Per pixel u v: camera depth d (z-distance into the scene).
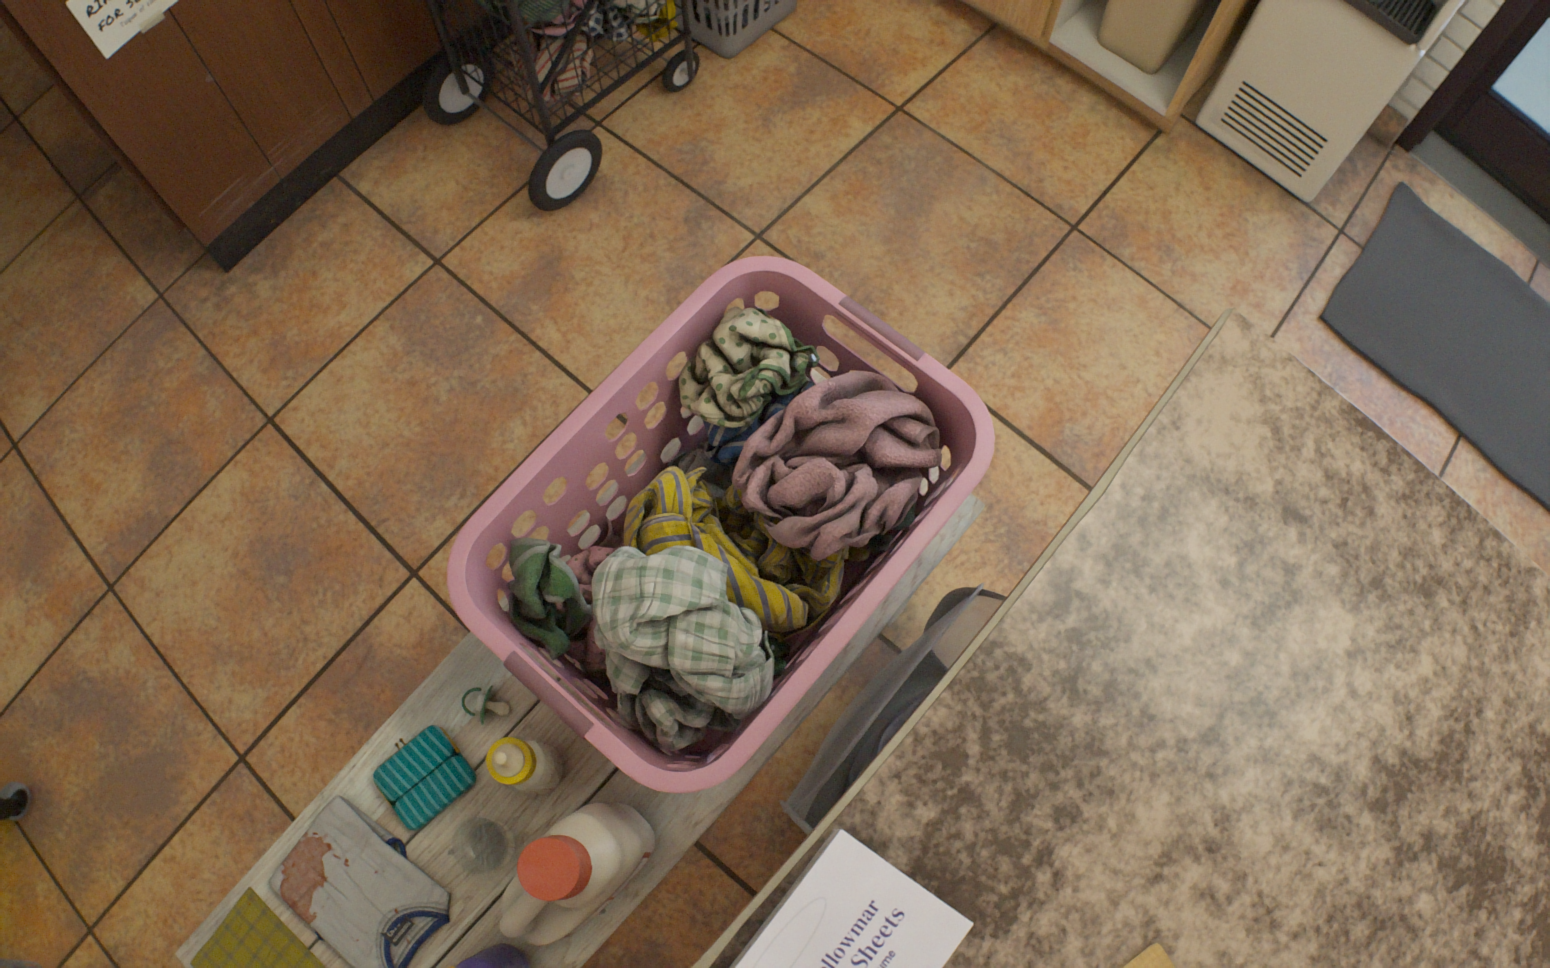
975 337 1.771
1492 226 1.904
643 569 0.826
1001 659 0.670
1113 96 1.971
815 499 0.928
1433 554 0.698
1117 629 0.678
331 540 1.625
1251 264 1.840
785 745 1.524
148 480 1.658
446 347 1.752
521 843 1.035
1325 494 0.714
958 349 1.760
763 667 0.878
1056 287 1.809
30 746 1.482
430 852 1.028
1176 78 1.868
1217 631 0.678
